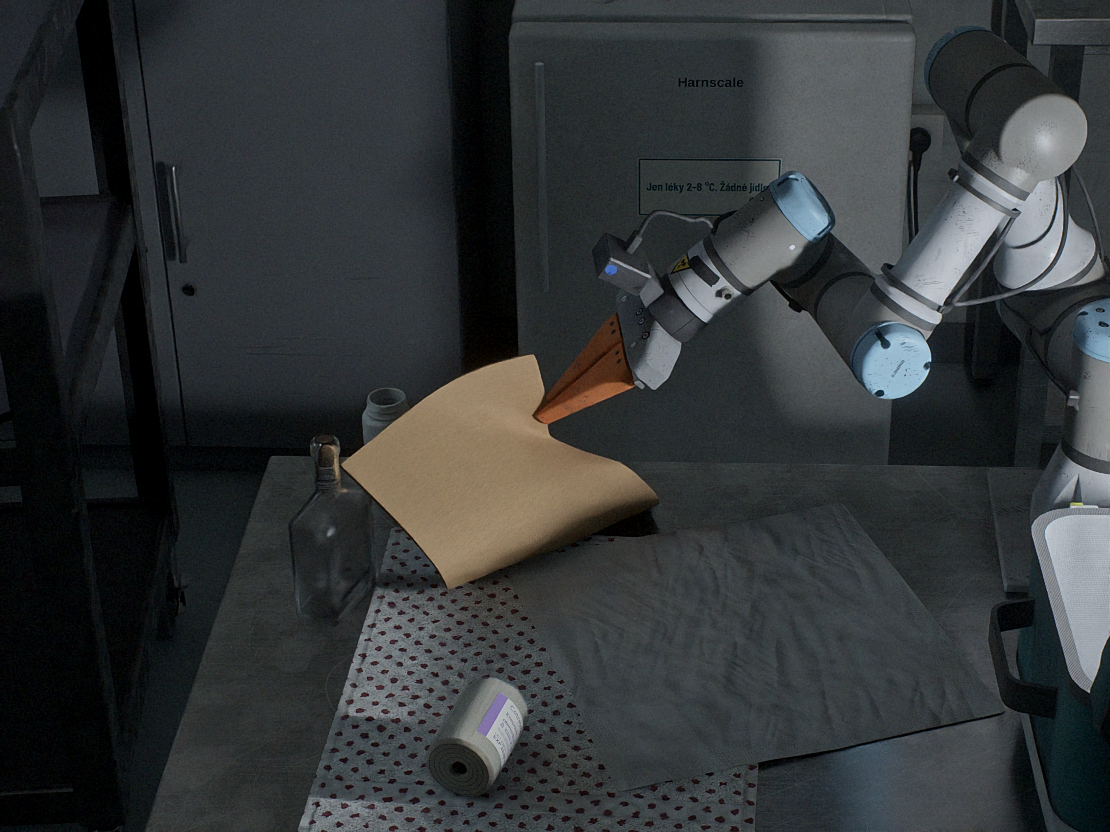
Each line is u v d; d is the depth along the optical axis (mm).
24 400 2266
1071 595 1630
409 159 3217
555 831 1557
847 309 1765
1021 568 1826
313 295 3342
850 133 2934
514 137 2970
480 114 3600
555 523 1845
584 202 3011
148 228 3301
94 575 2436
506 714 1600
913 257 1724
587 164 2981
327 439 1742
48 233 2782
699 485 1972
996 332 3682
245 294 3349
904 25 2887
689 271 1812
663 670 1720
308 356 3398
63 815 2554
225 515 3429
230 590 1839
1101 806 1445
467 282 3429
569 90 2928
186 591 3246
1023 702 1486
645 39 2885
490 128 3652
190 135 3219
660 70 2905
